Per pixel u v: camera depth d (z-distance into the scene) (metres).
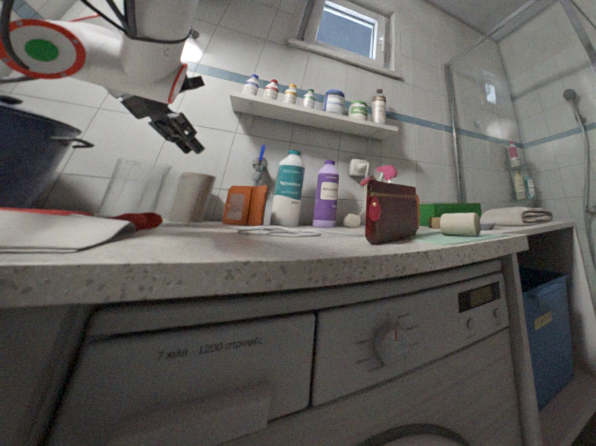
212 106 0.749
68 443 0.130
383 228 0.376
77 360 0.151
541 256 0.735
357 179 0.939
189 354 0.183
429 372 0.289
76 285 0.139
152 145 0.618
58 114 0.523
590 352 0.549
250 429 0.168
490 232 0.512
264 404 0.180
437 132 1.281
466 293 0.365
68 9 0.605
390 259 0.277
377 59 1.326
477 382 0.316
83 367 0.148
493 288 0.398
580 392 0.477
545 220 0.690
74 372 0.146
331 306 0.265
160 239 0.267
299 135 0.882
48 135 0.373
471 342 0.335
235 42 0.874
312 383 0.224
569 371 0.520
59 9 0.579
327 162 0.794
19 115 0.335
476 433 0.284
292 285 0.214
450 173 1.218
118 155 0.566
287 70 0.954
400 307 0.303
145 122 0.628
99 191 0.519
